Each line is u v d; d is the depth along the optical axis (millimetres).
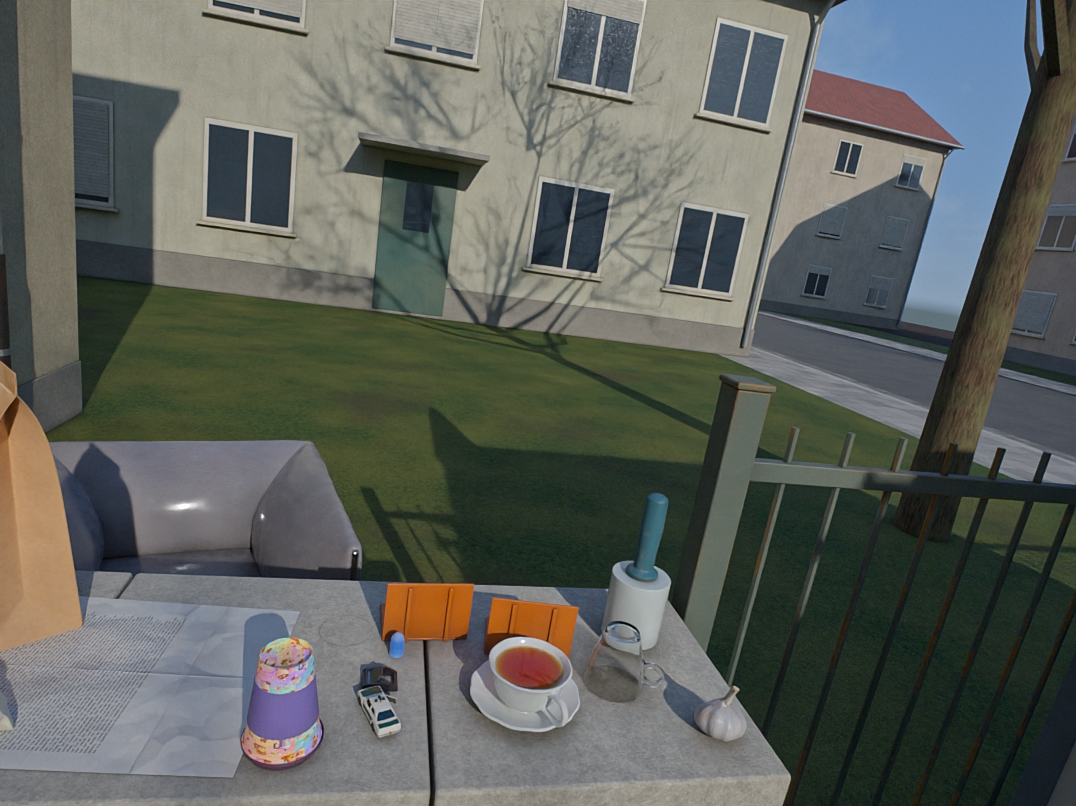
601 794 708
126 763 637
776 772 761
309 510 1510
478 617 983
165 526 1619
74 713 686
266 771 656
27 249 3154
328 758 684
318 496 1554
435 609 897
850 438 1101
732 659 1191
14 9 2850
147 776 628
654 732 797
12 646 764
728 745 794
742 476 1051
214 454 1731
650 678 901
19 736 647
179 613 879
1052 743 1333
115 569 1549
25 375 3244
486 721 773
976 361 3699
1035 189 3471
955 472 3822
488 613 997
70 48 3353
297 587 986
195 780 633
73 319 3684
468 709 788
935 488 1159
